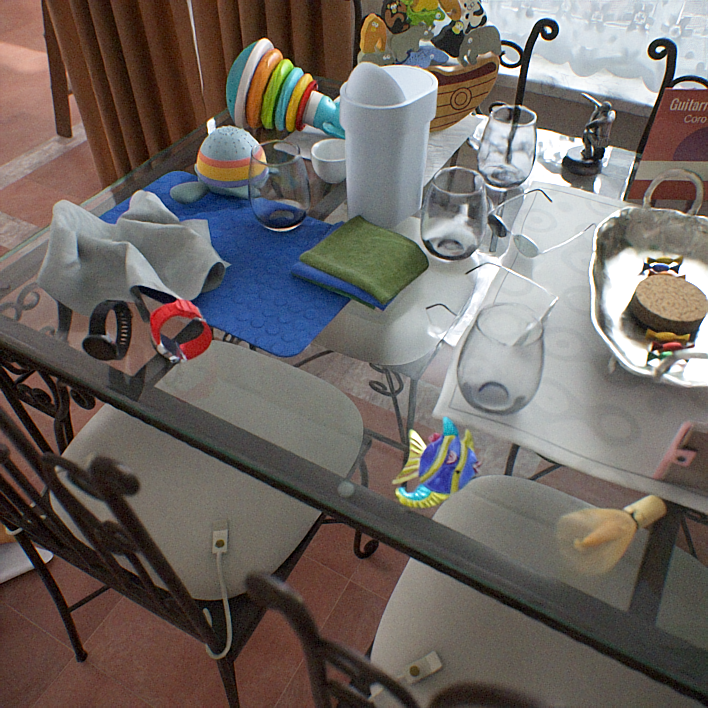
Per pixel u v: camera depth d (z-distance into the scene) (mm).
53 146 2723
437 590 856
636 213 929
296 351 834
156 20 1786
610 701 758
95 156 2308
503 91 1568
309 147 1200
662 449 728
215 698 1246
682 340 793
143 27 1874
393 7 1054
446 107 1209
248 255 973
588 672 782
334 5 1497
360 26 1328
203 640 898
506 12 1409
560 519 629
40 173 2574
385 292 886
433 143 1208
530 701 322
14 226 2325
